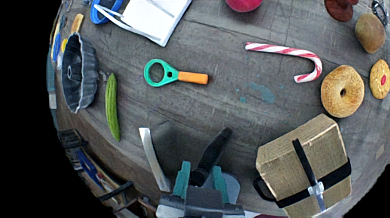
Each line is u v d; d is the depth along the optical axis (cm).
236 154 35.8
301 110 33.6
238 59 36.2
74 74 37.3
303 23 33.9
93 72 39.4
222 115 36.5
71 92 43.1
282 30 34.7
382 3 28.7
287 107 34.2
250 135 35.4
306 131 28.7
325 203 22.7
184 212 10.4
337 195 22.1
